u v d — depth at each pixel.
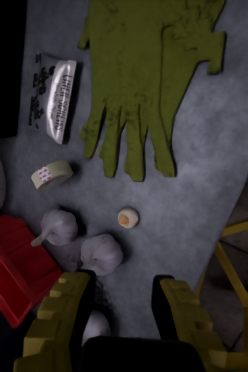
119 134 0.260
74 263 0.359
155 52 0.214
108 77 0.246
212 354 0.079
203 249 0.239
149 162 0.251
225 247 1.089
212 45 0.189
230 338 1.178
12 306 0.375
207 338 0.083
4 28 0.287
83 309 0.097
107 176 0.281
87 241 0.288
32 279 0.338
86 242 0.290
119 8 0.223
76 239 0.344
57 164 0.280
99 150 0.279
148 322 0.303
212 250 0.235
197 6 0.188
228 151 0.206
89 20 0.243
